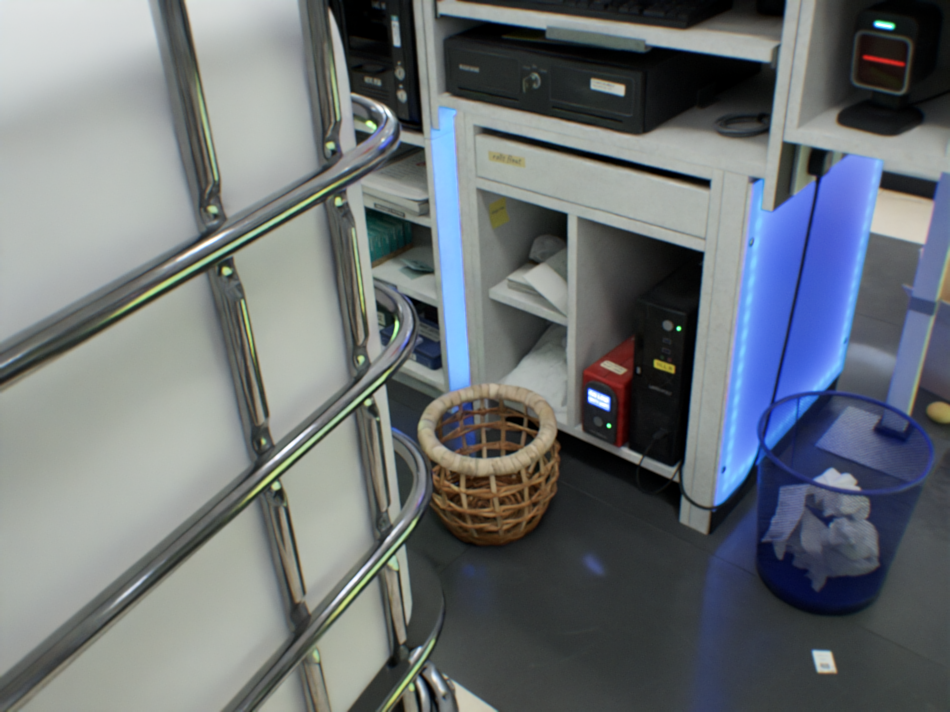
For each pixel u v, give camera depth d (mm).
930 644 1503
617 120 1475
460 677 1490
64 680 671
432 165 1784
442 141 1781
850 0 1277
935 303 1773
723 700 1431
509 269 1903
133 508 690
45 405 601
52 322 558
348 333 863
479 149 1688
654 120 1476
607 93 1458
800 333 1753
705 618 1569
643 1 1449
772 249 1501
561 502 1832
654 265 1890
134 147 616
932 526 1729
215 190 662
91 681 694
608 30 1406
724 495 1715
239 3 692
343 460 926
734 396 1585
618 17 1413
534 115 1576
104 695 710
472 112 1657
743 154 1379
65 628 628
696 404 1613
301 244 790
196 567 769
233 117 688
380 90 1753
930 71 1234
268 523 824
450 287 1946
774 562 1563
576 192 1584
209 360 724
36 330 550
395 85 1725
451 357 2028
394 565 1031
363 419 916
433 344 2144
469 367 1985
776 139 1303
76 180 583
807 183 1400
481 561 1705
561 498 1842
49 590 639
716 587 1626
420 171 2014
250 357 731
